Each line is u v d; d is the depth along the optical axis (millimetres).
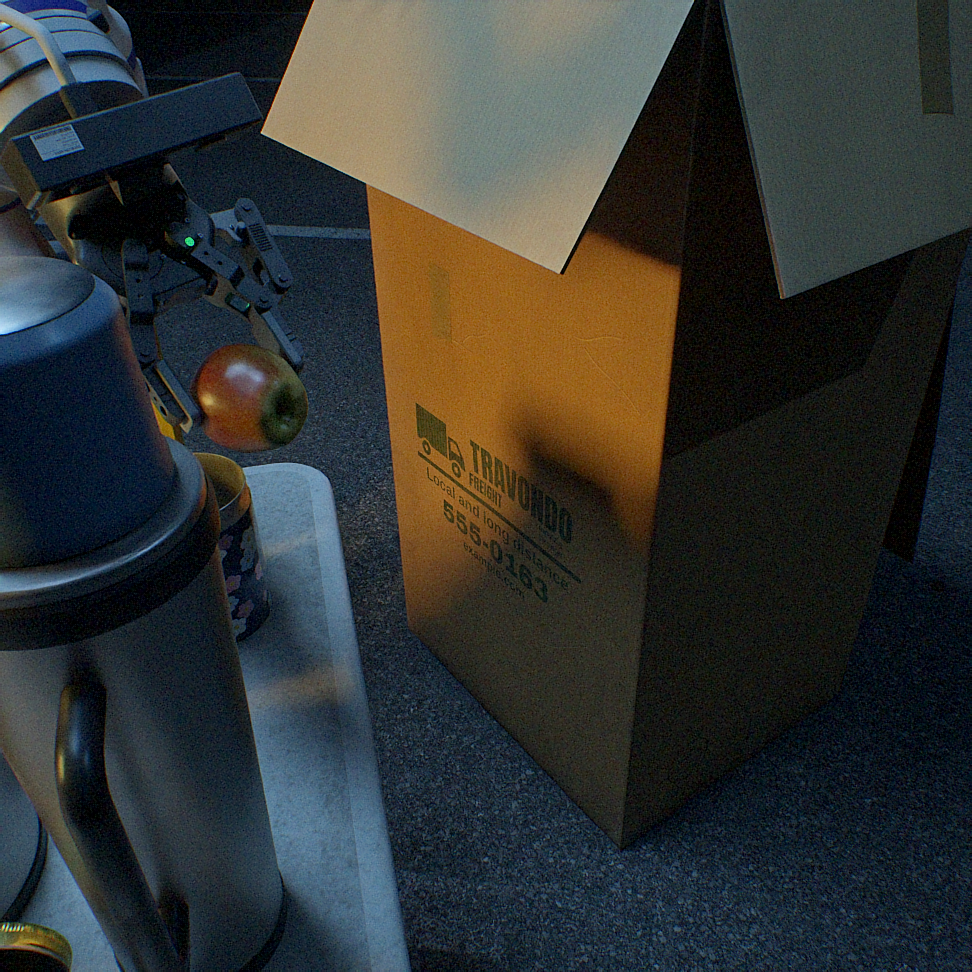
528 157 850
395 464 1587
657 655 1202
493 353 1208
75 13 498
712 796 1492
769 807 1473
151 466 359
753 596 1291
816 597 1412
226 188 4178
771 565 1280
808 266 819
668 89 817
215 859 456
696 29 771
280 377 505
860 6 836
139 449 350
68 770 332
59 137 429
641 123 856
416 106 981
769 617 1351
